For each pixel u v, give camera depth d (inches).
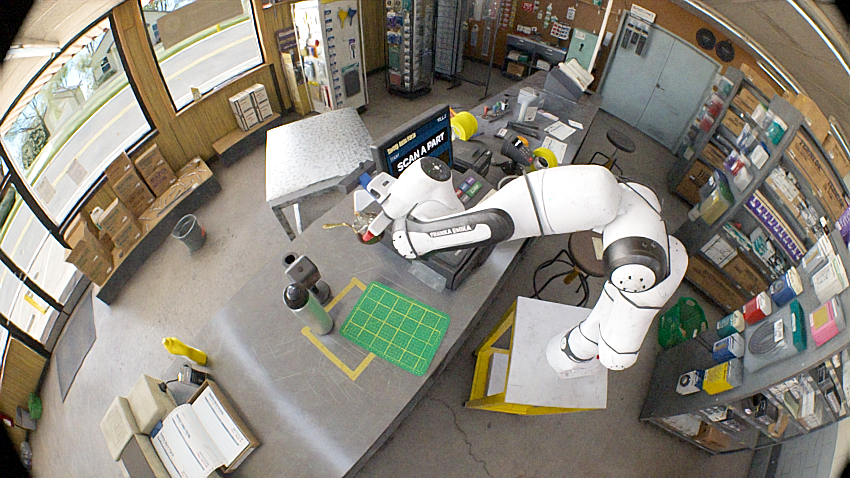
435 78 169.96
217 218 90.34
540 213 15.47
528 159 46.39
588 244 56.31
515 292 79.37
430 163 21.11
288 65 110.67
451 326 33.05
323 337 31.11
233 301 32.46
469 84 166.64
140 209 76.42
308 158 63.81
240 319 31.08
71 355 37.58
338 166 62.04
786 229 37.06
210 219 89.89
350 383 28.16
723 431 31.69
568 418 57.46
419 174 20.74
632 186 14.51
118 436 11.07
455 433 56.02
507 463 51.20
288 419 24.63
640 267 11.87
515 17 152.98
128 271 67.64
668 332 64.73
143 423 14.87
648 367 64.18
